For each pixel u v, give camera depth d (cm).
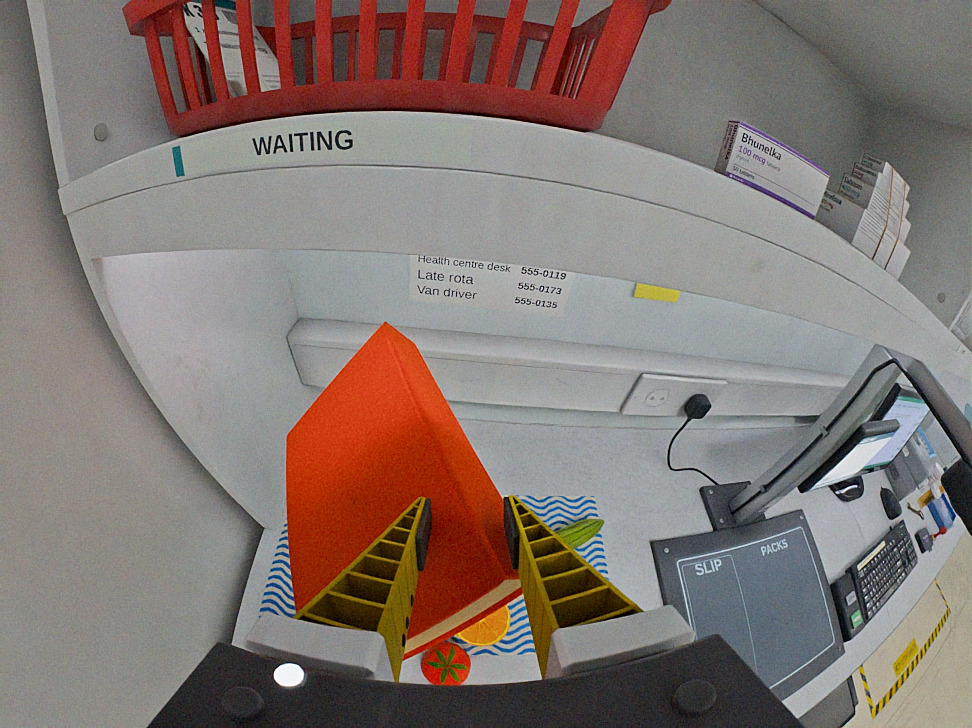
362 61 10.9
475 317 45.5
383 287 42.6
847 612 23.0
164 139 15.5
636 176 10.3
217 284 26.8
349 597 6.2
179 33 7.3
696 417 46.5
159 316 19.6
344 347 43.2
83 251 11.4
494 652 30.9
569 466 53.9
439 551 11.9
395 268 40.8
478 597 9.9
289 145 9.7
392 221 11.8
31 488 7.5
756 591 33.5
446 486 13.5
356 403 21.7
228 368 30.0
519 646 31.7
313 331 43.5
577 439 58.5
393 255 39.6
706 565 38.5
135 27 5.7
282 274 39.5
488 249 12.5
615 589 6.3
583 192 10.9
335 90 11.8
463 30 10.1
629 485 51.4
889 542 30.3
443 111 13.3
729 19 17.8
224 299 28.3
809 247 11.0
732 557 39.0
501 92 12.3
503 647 31.5
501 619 32.1
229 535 33.0
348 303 44.3
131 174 9.2
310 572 15.6
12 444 6.6
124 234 11.1
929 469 31.6
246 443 33.6
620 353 46.8
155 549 19.7
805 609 28.1
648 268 12.7
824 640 21.8
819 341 45.6
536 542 9.1
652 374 44.9
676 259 12.3
